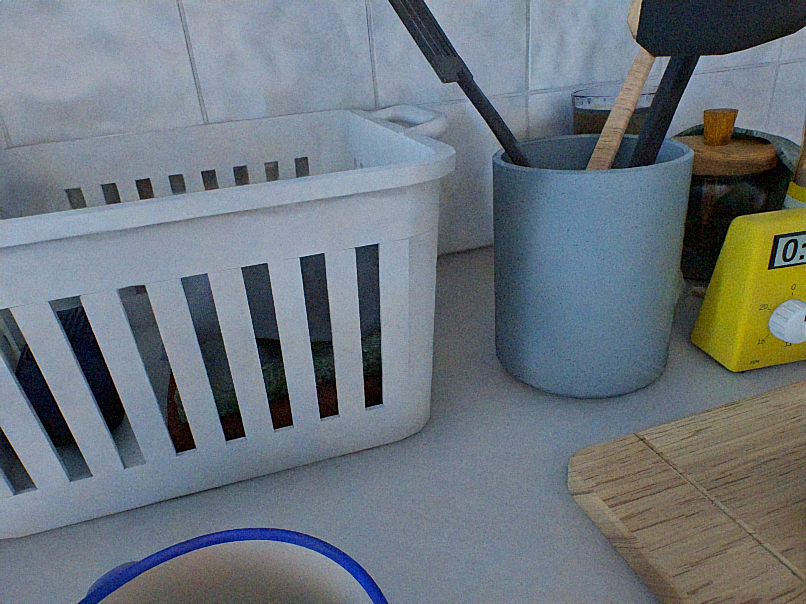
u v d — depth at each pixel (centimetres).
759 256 32.1
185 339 25.5
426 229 26.8
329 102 49.8
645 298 31.4
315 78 48.7
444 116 33.3
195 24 44.7
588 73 55.5
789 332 33.0
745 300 33.3
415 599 23.2
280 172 48.1
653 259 30.6
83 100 44.6
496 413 34.0
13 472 32.1
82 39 43.1
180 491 29.2
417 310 28.6
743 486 25.1
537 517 26.5
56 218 21.1
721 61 59.1
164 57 45.0
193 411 27.3
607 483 26.0
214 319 30.7
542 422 32.9
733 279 33.9
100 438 26.5
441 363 39.7
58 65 43.3
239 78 47.1
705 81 59.5
